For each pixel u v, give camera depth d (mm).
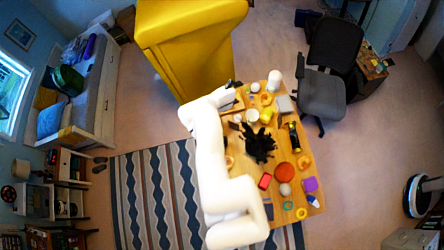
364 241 875
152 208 1794
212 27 932
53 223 1778
